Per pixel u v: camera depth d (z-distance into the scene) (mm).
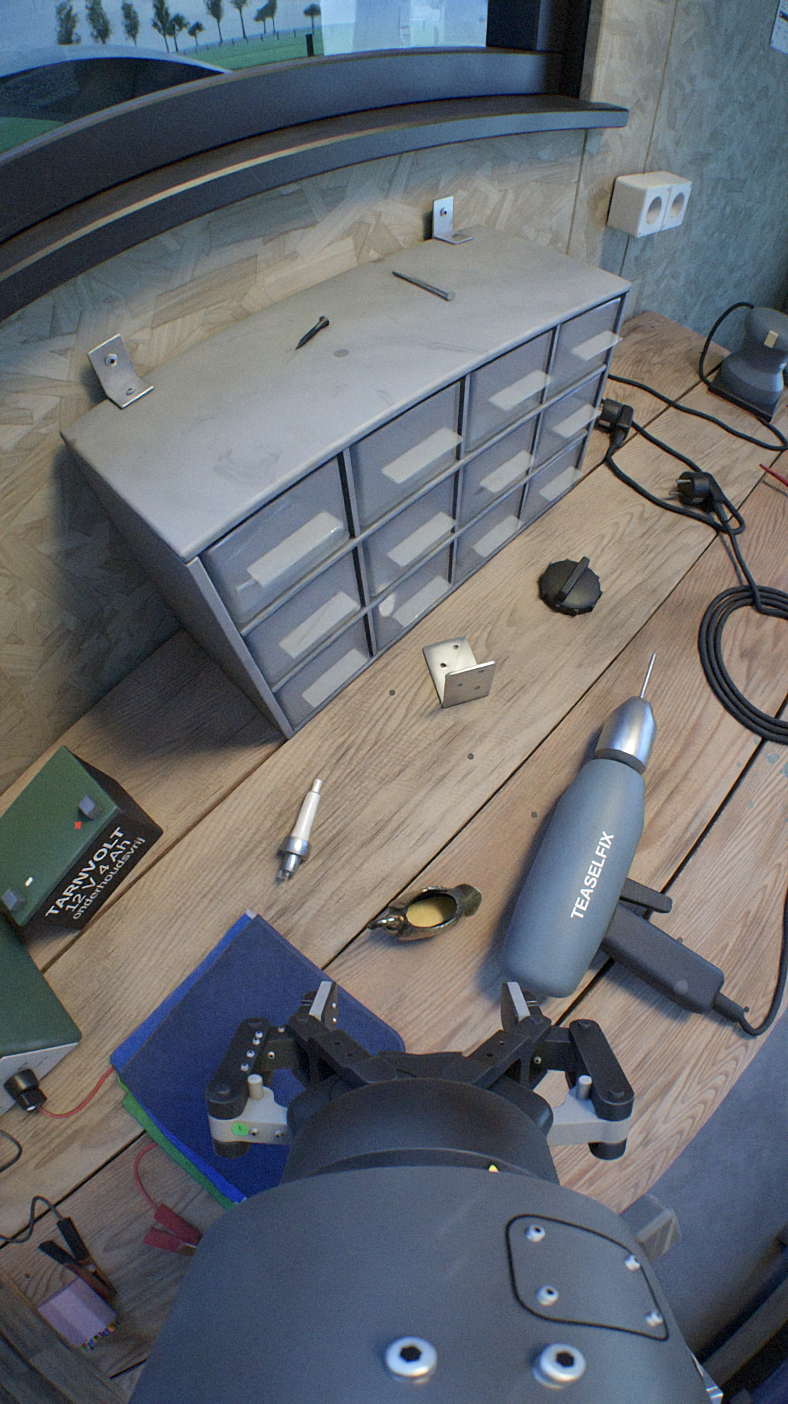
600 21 265
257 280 316
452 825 427
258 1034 185
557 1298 51
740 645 492
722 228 727
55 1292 242
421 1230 64
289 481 258
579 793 381
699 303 895
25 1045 276
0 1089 276
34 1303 239
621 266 619
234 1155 141
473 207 387
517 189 399
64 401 278
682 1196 932
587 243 531
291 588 324
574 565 510
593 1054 172
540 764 447
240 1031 188
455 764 447
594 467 590
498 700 470
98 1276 260
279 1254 60
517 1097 151
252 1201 77
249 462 260
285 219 291
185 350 318
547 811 431
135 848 396
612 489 571
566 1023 365
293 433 269
